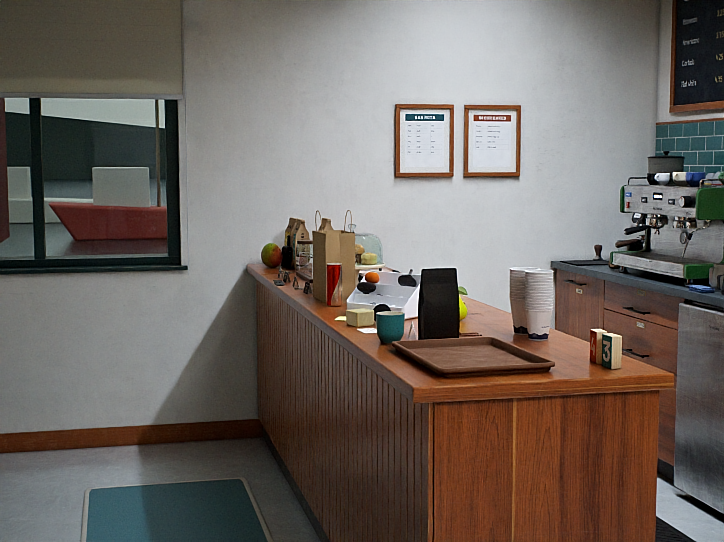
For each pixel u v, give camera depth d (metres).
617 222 5.910
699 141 5.462
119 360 5.351
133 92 5.218
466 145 5.638
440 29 5.564
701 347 4.324
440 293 3.055
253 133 5.392
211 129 5.342
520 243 5.788
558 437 2.569
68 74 5.139
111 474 4.897
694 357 4.378
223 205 5.394
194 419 5.470
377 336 3.170
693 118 5.529
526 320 3.107
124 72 5.199
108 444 5.374
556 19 5.707
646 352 4.862
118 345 5.343
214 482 4.758
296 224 5.290
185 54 5.275
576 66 5.760
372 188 5.565
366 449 3.122
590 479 2.601
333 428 3.588
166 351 5.401
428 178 5.630
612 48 5.798
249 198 5.421
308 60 5.420
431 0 5.537
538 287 3.060
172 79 5.255
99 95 5.175
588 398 2.577
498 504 2.550
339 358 3.464
